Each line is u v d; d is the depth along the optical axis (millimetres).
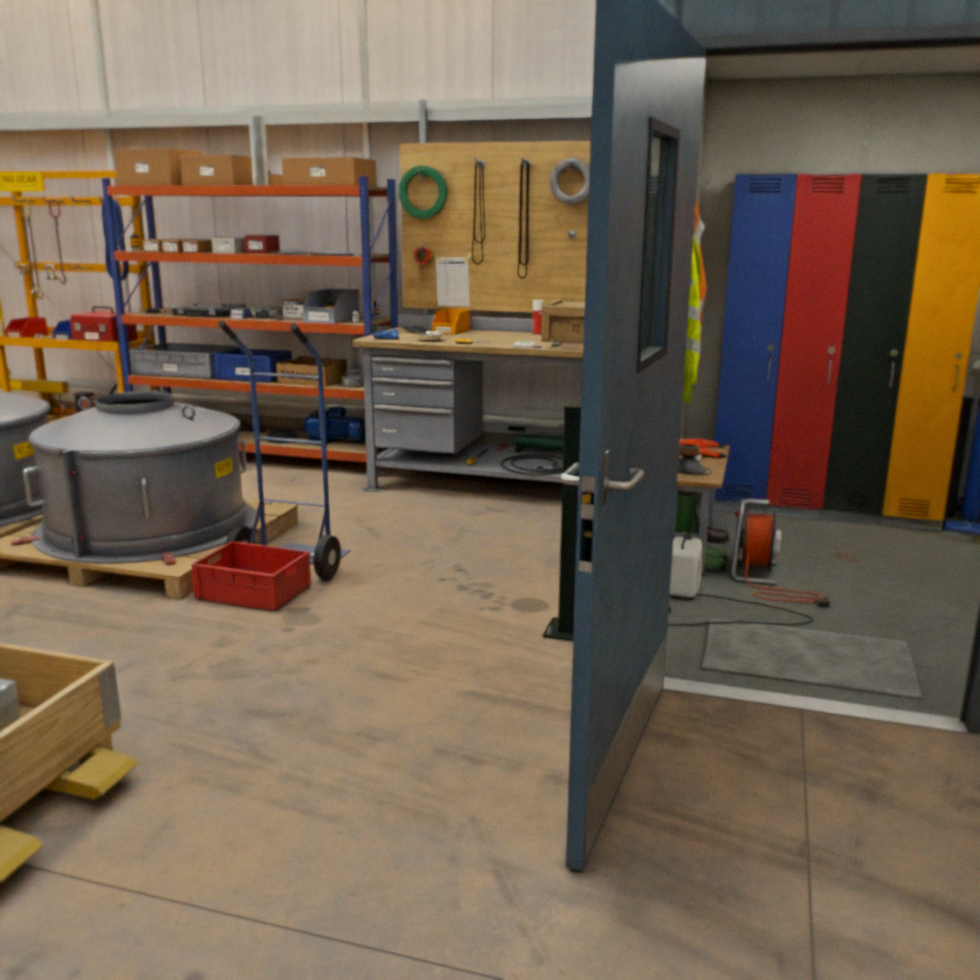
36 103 6491
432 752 2861
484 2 5466
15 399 4789
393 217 5731
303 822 2530
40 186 6354
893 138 4820
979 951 2102
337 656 3473
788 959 2076
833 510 4995
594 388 1977
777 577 4246
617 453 2175
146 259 5841
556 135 5560
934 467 4788
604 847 2438
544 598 4006
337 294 5930
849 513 4992
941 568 4366
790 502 5048
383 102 5796
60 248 6311
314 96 5914
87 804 2601
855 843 2460
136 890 2274
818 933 2152
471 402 5542
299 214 6166
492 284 5660
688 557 3927
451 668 3388
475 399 5614
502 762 2812
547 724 3022
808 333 4780
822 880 2323
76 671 2792
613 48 1780
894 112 4786
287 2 5795
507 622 3770
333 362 6043
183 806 2595
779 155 4994
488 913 2207
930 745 2916
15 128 6367
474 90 5623
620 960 2070
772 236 4699
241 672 3349
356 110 5858
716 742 2925
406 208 5627
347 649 3529
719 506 5183
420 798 2637
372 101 5817
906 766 2804
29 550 4215
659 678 3131
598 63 1797
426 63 5659
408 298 5839
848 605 3947
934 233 4489
